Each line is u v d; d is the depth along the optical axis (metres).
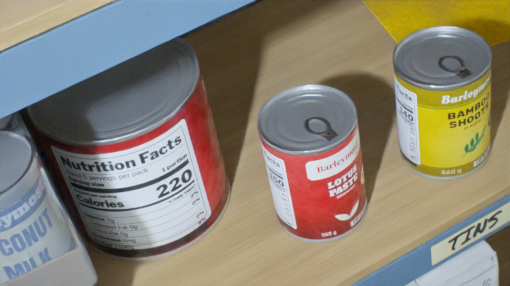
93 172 0.771
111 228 0.820
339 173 0.775
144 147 0.757
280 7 1.103
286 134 0.774
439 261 0.847
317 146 0.757
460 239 0.843
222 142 0.946
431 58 0.814
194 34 1.092
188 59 0.810
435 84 0.788
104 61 0.546
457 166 0.844
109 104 0.782
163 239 0.830
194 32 1.126
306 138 0.766
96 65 0.545
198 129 0.795
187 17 0.558
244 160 0.921
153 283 0.826
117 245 0.836
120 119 0.765
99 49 0.540
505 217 0.860
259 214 0.865
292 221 0.819
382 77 0.978
